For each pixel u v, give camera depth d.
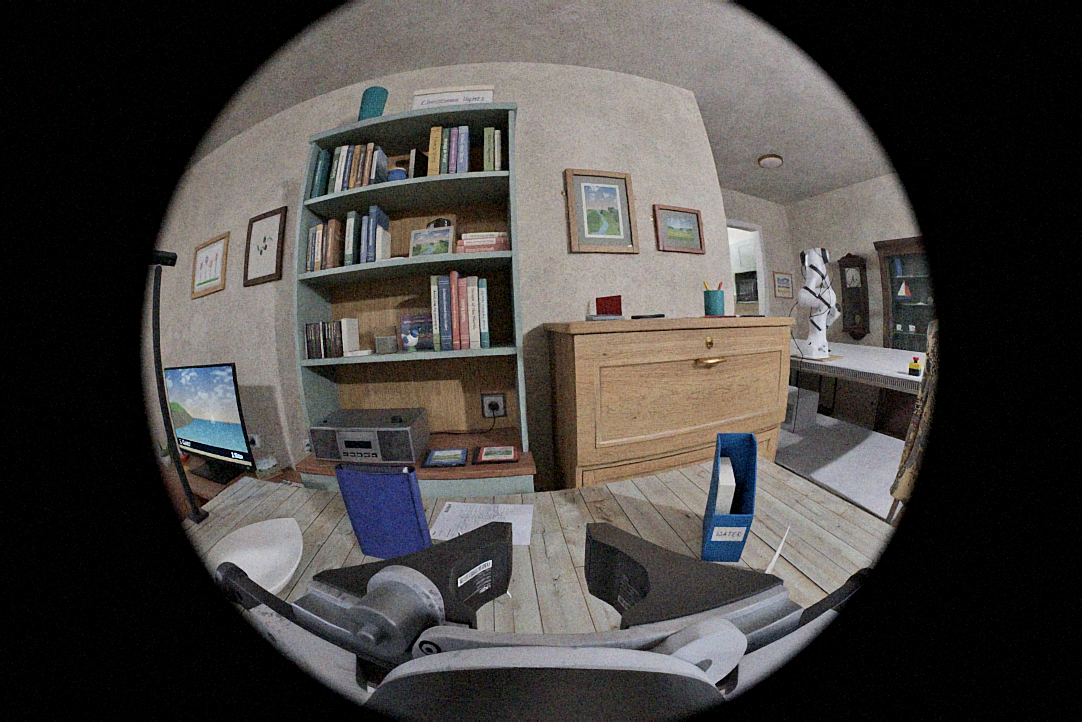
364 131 0.843
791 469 1.384
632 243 1.250
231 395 0.869
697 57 0.935
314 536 0.461
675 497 0.633
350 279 1.019
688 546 0.455
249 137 0.932
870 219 1.545
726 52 0.821
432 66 1.061
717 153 1.952
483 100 0.891
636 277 1.284
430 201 1.062
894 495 0.463
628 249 1.246
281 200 1.038
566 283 1.249
